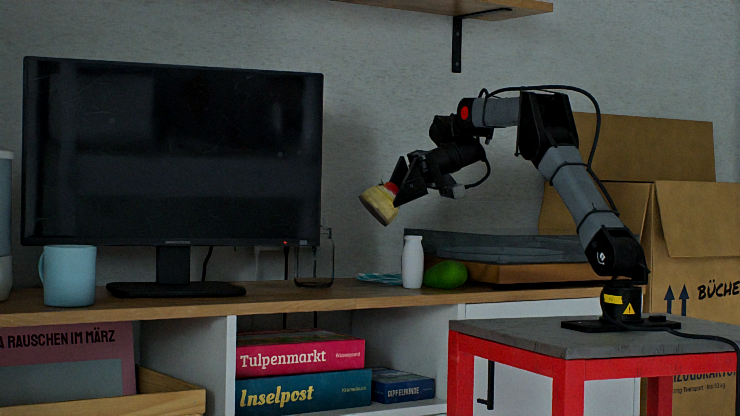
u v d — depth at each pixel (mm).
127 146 2005
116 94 1996
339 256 2509
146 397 1835
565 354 1576
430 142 2640
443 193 2251
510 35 2766
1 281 1807
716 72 3193
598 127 1953
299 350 2052
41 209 1955
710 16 3172
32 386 1984
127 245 2011
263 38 2388
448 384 1878
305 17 2443
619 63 2978
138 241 2017
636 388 2457
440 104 2653
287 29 2419
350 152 2517
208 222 2060
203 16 2309
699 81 3155
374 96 2549
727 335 1756
